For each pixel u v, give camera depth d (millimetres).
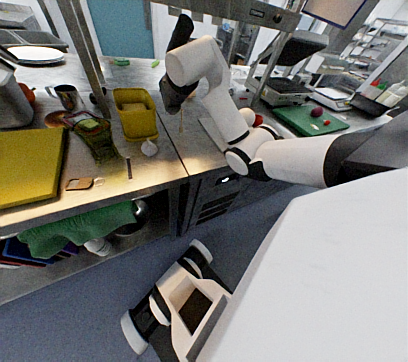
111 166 460
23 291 698
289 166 248
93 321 822
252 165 318
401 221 56
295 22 634
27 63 835
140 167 476
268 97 952
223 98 328
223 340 54
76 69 889
